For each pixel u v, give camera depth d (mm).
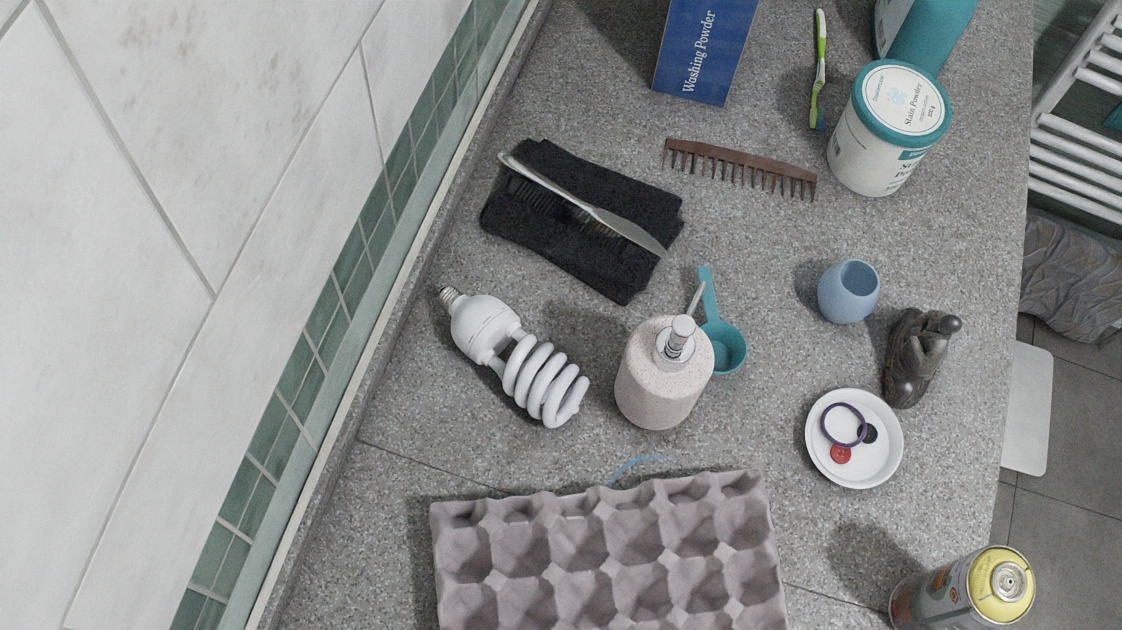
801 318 912
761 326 905
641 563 765
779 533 820
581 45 1040
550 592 753
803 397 877
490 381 863
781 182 979
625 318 899
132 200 385
